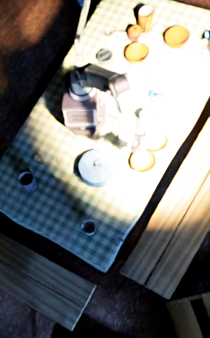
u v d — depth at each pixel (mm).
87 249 1410
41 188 1524
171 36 1530
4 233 2321
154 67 1517
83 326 2055
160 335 1944
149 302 1999
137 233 2110
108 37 1629
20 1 2774
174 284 1575
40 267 1745
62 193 1495
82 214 1451
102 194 1451
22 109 2523
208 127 1712
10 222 2329
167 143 1385
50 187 1515
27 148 1589
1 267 1794
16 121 2510
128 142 1140
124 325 2002
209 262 1974
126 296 2037
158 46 1555
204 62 1484
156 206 2122
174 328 1920
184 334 1818
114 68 1582
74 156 1524
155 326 1961
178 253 1603
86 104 1328
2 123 2535
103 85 1026
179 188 1674
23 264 1770
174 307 1861
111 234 1401
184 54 1515
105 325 2026
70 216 1461
